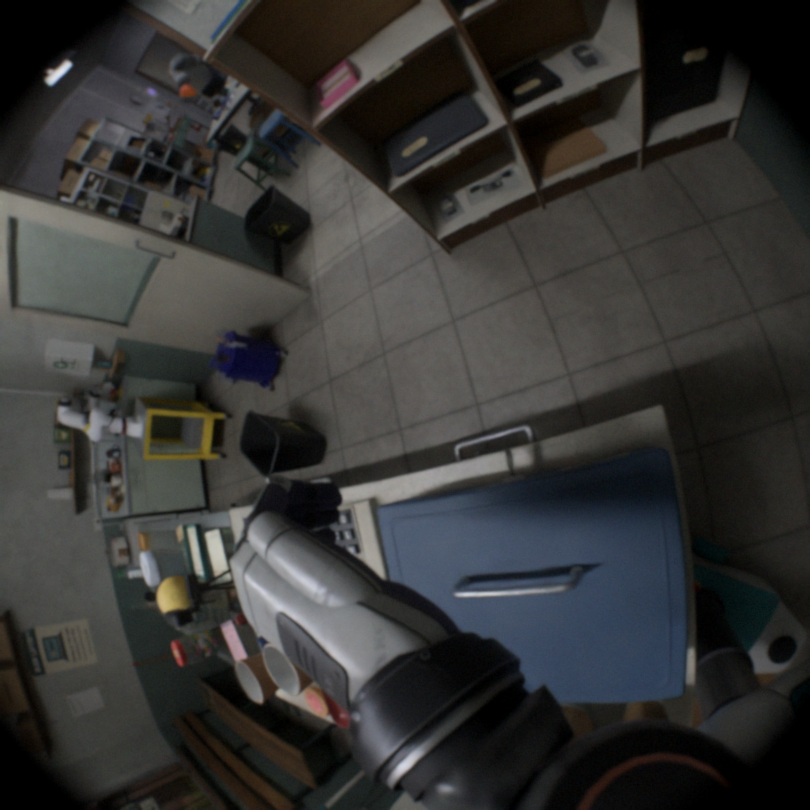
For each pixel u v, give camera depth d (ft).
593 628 0.726
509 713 0.212
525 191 3.559
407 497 1.423
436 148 2.819
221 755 5.013
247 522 0.420
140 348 6.576
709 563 2.216
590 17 1.567
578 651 0.738
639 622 0.653
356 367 5.688
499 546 0.916
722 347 2.590
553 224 3.780
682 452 2.872
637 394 3.214
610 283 3.381
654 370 3.094
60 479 6.386
